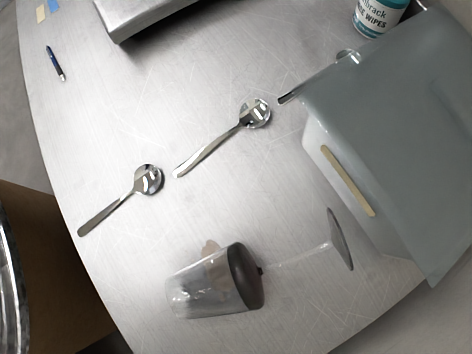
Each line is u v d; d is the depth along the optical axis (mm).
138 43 517
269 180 449
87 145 478
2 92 1567
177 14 527
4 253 437
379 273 409
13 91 1556
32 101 509
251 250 429
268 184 448
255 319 407
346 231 427
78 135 484
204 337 404
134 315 415
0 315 396
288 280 417
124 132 479
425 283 571
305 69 486
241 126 464
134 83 498
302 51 494
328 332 395
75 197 460
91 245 442
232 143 464
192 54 503
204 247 433
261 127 467
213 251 431
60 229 664
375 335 515
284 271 420
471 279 426
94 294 714
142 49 513
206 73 493
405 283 402
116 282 427
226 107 477
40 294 485
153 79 497
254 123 465
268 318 406
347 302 403
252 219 438
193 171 458
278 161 454
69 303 587
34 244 524
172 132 473
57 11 564
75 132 485
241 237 434
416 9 417
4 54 1650
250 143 463
